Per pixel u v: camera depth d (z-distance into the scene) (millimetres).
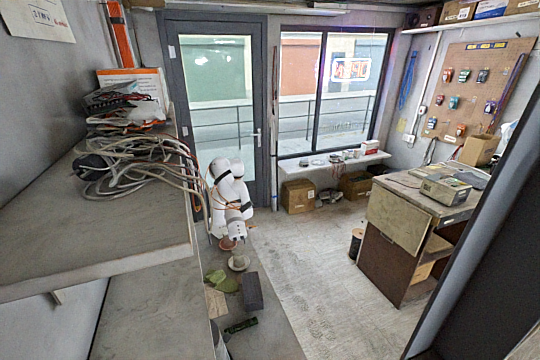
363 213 3024
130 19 1794
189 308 476
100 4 934
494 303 149
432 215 1433
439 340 190
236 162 1103
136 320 456
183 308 476
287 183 3044
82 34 663
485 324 156
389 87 3037
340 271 2197
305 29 2464
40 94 401
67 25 559
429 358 188
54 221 247
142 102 513
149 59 2045
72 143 486
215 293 991
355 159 3049
